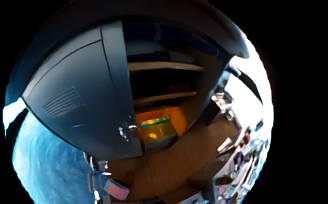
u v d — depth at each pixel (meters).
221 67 0.256
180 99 0.983
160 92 0.652
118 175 1.369
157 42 0.630
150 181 1.248
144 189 1.135
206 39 0.156
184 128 1.008
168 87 0.626
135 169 1.455
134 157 1.640
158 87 0.607
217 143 1.458
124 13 0.072
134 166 1.502
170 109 1.364
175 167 1.376
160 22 0.138
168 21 0.115
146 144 1.210
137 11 0.068
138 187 1.175
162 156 1.592
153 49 0.706
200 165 1.245
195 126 1.974
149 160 1.567
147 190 1.113
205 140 1.631
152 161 1.544
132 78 0.691
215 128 1.787
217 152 1.290
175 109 1.184
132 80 0.660
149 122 1.289
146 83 0.601
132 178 1.321
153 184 1.198
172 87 0.626
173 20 0.097
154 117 1.802
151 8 0.054
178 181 1.141
